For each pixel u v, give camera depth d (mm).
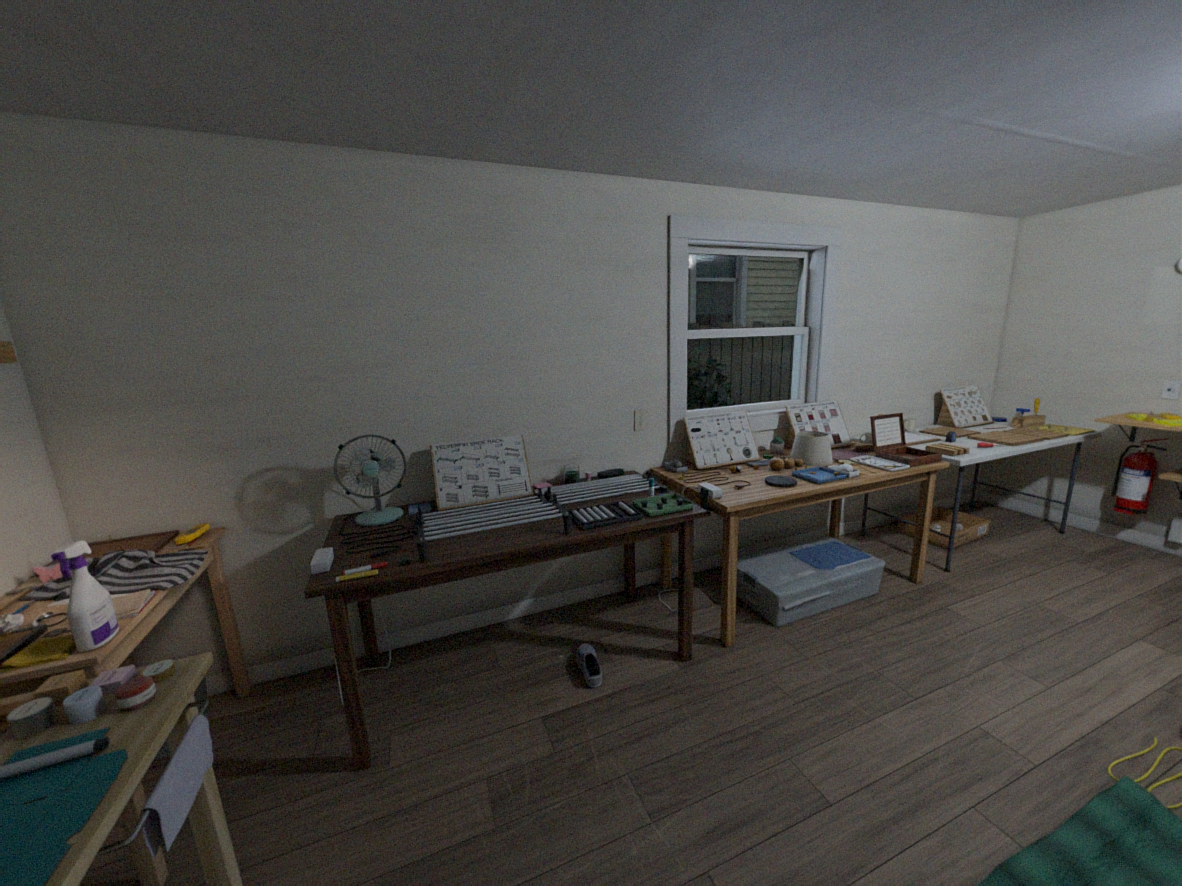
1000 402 3741
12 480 1529
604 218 2297
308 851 1386
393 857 1362
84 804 776
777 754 1652
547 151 1956
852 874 1281
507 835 1412
